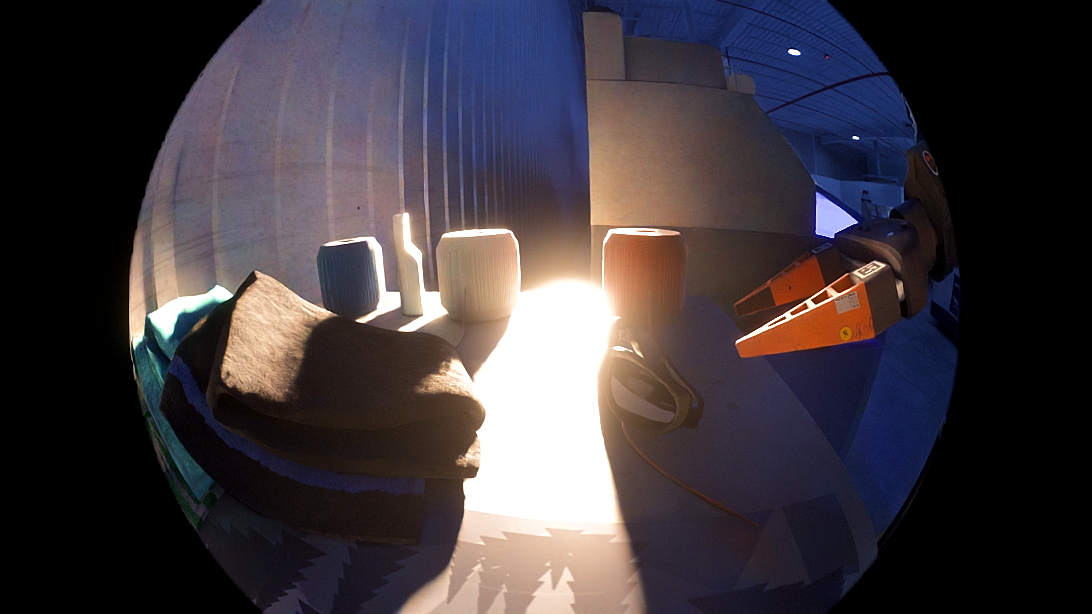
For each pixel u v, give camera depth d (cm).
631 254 38.7
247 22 20.9
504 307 44.0
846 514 11.3
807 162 1499.4
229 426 12.6
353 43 57.6
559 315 45.8
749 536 12.6
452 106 120.2
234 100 31.1
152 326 11.7
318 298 63.2
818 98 887.8
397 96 83.5
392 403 19.3
